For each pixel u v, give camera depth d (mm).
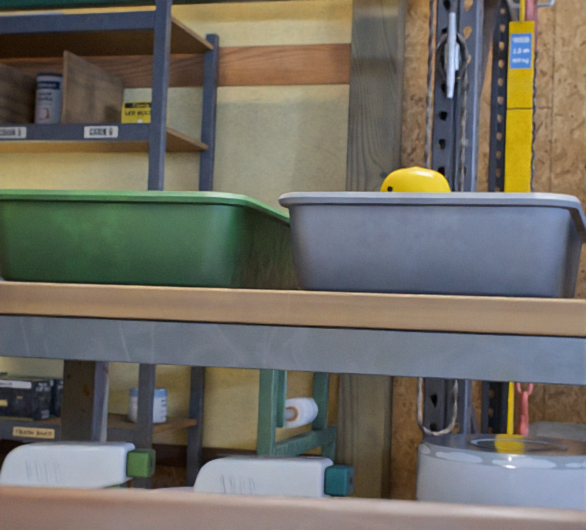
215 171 3502
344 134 3400
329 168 3406
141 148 3462
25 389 3168
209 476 641
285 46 3463
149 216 626
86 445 666
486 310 547
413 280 588
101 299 600
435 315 553
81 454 662
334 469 621
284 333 575
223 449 3437
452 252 581
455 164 1957
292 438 2788
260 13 3494
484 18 2462
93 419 892
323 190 3407
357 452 3187
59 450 665
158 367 3513
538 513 289
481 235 576
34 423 3111
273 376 2547
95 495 294
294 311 572
